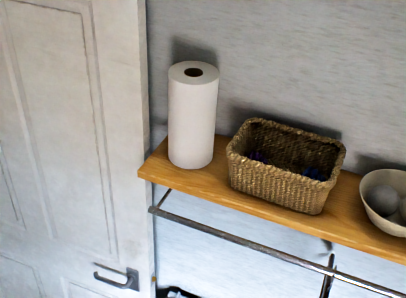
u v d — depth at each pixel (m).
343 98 0.987
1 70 1.111
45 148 1.227
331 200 1.002
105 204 1.280
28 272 1.692
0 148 1.310
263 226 1.312
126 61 0.956
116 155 1.136
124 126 1.068
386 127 0.985
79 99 1.073
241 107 1.107
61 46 1.000
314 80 0.990
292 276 1.385
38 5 0.960
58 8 0.948
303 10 0.913
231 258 1.453
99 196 1.262
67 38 0.980
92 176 1.222
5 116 1.208
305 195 0.929
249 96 1.080
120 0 0.876
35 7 0.963
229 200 0.986
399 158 1.015
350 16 0.883
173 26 1.054
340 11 0.885
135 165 1.132
